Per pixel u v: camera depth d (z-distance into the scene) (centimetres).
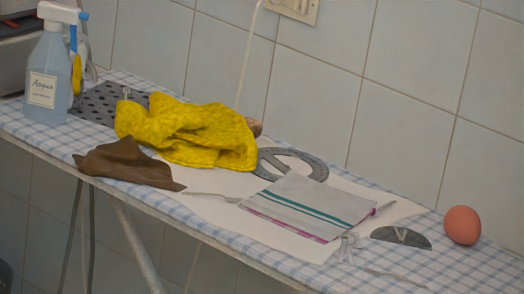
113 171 223.7
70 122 241.5
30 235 316.3
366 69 248.8
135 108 244.1
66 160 228.5
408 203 232.2
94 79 260.1
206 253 283.8
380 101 248.6
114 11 282.9
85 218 303.5
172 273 291.3
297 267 206.2
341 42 250.6
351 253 212.4
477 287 209.0
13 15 252.1
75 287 311.2
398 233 220.7
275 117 264.1
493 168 237.7
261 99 265.1
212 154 234.2
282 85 261.2
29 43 250.3
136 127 233.2
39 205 311.8
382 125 249.6
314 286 202.8
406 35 241.8
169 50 276.3
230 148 235.0
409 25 241.0
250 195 226.0
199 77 273.3
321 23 252.3
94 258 288.5
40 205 311.6
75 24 232.1
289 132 263.0
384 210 228.2
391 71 245.6
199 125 234.9
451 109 240.0
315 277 204.2
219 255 281.8
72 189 303.7
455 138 240.9
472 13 232.8
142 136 232.8
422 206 232.1
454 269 213.2
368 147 252.7
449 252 218.3
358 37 248.1
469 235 217.5
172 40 275.2
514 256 220.6
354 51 249.4
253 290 278.5
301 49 256.5
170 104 240.3
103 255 302.9
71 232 270.2
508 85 232.0
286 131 263.4
